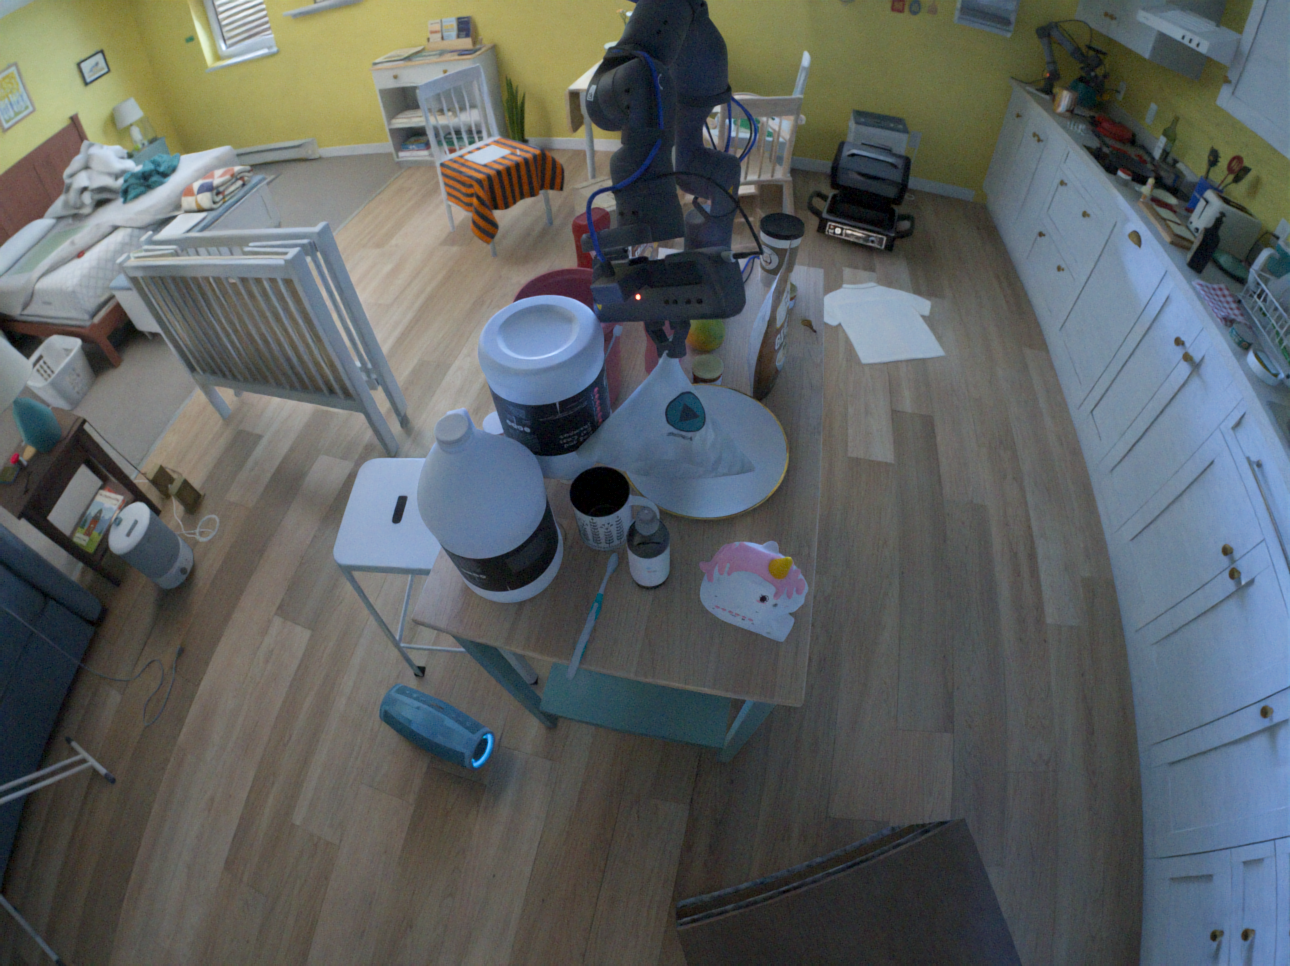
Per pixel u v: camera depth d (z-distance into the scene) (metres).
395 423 2.099
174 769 1.185
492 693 1.475
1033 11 2.327
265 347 1.650
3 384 1.006
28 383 1.920
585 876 1.168
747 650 0.718
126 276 1.460
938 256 2.896
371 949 0.974
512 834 1.227
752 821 1.266
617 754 1.381
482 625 0.732
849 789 1.310
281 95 3.500
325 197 3.423
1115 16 1.862
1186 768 1.004
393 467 1.175
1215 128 1.595
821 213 2.872
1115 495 1.681
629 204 0.578
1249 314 1.240
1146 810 1.134
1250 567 0.979
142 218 2.322
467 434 0.568
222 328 1.640
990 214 3.277
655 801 1.302
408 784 1.287
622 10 2.813
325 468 1.954
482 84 2.583
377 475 1.161
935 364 2.337
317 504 1.852
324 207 3.321
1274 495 0.939
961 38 2.593
